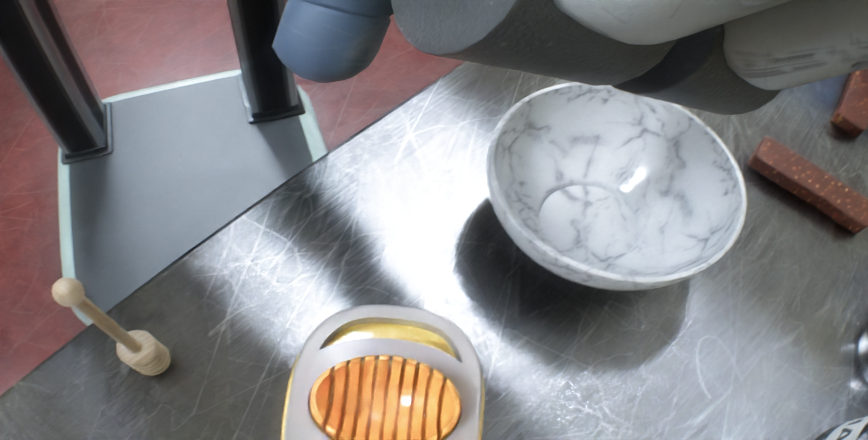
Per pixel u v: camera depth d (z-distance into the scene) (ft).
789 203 1.240
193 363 0.964
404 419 0.917
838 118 1.371
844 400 0.988
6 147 4.397
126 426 0.889
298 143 3.555
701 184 1.084
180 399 0.927
